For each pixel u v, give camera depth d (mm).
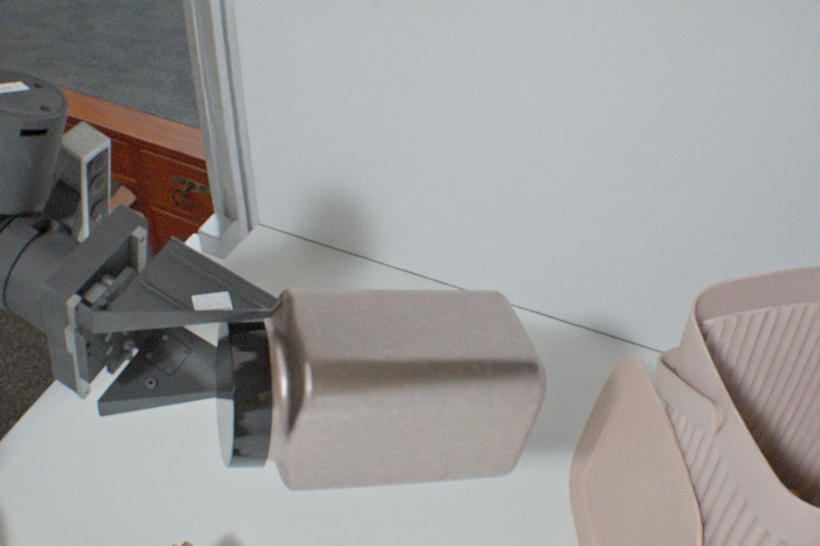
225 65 907
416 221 974
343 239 1044
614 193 838
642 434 656
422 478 475
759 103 712
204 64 911
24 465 797
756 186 764
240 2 880
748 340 634
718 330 614
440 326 471
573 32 748
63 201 486
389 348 445
